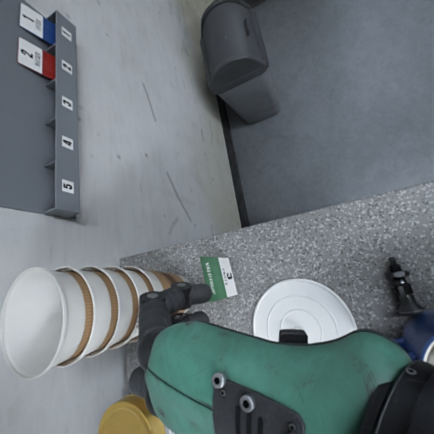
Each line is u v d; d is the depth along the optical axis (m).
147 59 0.851
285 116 1.360
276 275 0.360
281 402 0.105
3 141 0.384
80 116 0.533
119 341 0.278
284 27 1.452
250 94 1.175
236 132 1.475
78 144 0.468
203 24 1.121
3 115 0.394
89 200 0.499
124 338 0.284
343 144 1.209
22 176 0.395
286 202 1.282
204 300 0.249
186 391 0.128
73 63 0.507
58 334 0.274
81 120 0.533
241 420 0.111
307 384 0.104
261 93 1.182
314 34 1.366
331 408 0.096
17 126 0.408
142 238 0.607
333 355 0.107
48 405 0.351
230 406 0.114
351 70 1.250
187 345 0.137
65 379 0.378
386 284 0.303
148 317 0.183
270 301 0.355
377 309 0.302
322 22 1.357
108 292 0.260
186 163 0.909
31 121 0.431
